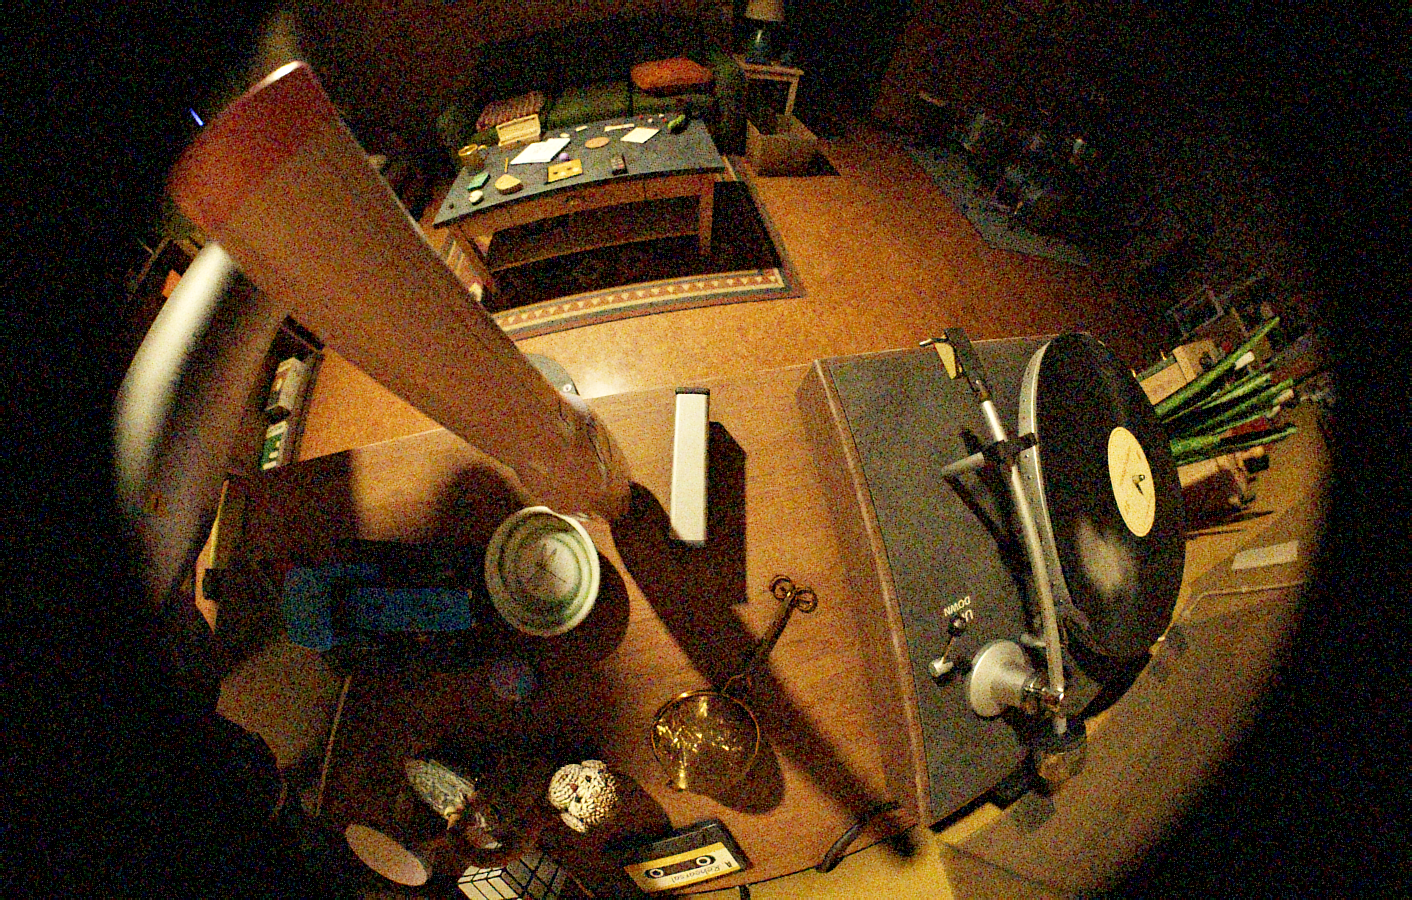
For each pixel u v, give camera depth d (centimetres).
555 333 122.7
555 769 14.7
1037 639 14.3
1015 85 165.2
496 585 20.4
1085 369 20.4
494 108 126.2
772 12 111.7
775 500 26.3
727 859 13.7
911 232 166.0
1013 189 179.4
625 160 98.7
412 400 6.1
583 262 136.9
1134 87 149.6
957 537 18.2
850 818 16.0
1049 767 7.8
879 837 15.0
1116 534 15.0
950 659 14.5
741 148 186.4
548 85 138.1
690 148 103.8
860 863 13.5
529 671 18.2
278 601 10.9
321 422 98.9
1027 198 170.7
